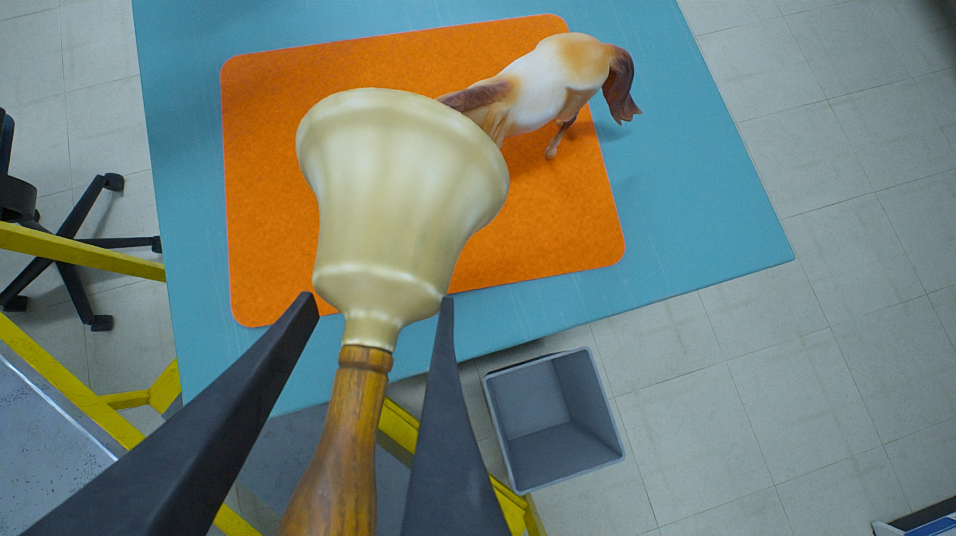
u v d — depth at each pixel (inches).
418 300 4.56
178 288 13.57
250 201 14.15
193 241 13.93
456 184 4.82
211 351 13.17
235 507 43.85
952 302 50.91
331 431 3.99
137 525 2.45
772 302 50.28
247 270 13.64
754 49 58.12
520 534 36.87
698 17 59.02
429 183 4.61
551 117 10.78
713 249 14.37
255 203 14.14
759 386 48.07
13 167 51.37
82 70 54.57
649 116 15.42
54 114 53.08
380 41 15.66
